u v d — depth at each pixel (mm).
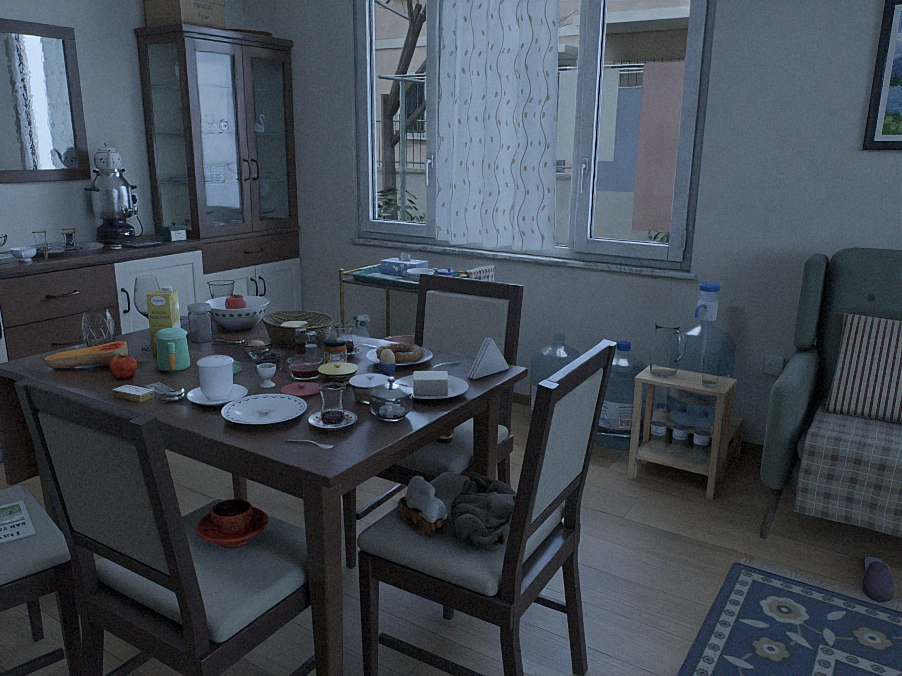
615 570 2462
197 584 1382
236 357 2204
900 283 2681
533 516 1565
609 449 3422
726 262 3249
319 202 4480
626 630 2161
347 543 2436
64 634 1747
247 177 4187
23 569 1644
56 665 1996
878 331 2642
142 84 3959
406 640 2109
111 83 3845
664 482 3098
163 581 1396
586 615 2228
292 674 1698
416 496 1784
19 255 3194
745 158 3116
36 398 1405
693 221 3319
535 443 1467
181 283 3845
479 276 3478
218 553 1674
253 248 4304
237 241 4195
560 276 3704
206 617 1455
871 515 2388
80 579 1584
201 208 3951
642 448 3156
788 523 2776
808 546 2619
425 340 2583
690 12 3119
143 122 4034
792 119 2988
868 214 2913
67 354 2079
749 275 3208
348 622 2185
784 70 2966
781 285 3146
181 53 3742
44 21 3516
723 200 3200
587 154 3500
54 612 2217
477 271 3464
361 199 4308
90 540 1508
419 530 1781
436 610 2244
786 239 3096
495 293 2439
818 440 2437
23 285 3158
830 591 2352
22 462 2232
